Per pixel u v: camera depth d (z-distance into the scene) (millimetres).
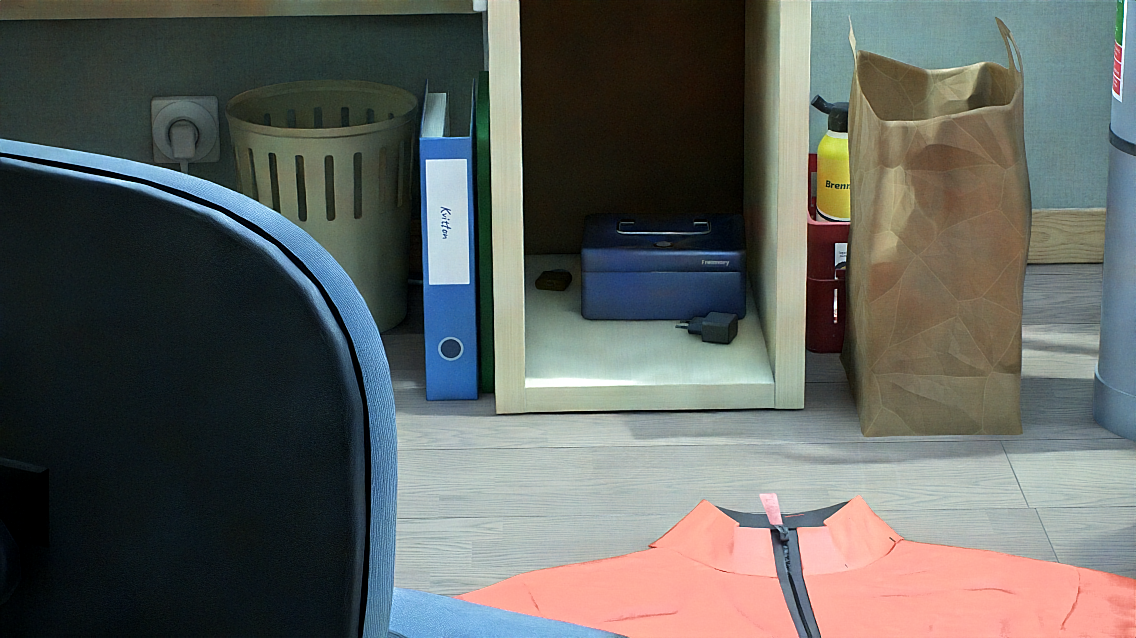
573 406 3333
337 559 1212
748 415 3330
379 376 1210
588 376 3355
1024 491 3110
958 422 3263
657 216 3634
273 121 3674
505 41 3191
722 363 3391
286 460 1215
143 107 3755
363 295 3569
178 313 1228
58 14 3648
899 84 3371
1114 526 3019
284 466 1216
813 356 3514
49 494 1281
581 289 3529
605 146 3741
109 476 1263
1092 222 3819
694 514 2994
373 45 3735
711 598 2845
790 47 3199
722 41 3699
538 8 3680
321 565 1217
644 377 3350
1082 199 3821
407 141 3554
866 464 3186
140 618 1270
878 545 2949
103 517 1269
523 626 1743
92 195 1238
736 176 3758
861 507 3000
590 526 3032
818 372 3461
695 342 3461
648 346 3449
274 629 1235
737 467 3181
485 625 1745
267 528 1227
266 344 1209
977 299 3231
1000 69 3349
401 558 2959
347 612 1216
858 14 3734
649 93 3719
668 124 3733
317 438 1205
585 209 3768
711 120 3733
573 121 3729
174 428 1240
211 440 1232
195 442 1236
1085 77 3767
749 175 3659
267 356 1209
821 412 3336
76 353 1258
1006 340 3237
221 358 1221
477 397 3383
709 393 3331
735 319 3467
